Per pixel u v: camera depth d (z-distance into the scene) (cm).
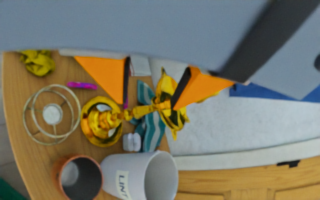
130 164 27.3
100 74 5.3
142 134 45.8
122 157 31.3
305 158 34.4
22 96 20.1
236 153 47.1
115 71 5.2
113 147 38.5
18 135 18.5
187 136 58.1
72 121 29.4
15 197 34.2
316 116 30.9
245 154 45.4
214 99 49.9
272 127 40.4
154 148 49.7
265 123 41.6
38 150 21.6
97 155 33.6
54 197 21.6
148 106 27.3
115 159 31.8
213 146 53.0
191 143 57.7
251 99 43.1
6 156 43.1
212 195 56.9
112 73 5.3
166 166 34.3
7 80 17.3
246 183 47.7
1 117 44.0
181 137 59.6
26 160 18.9
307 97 31.4
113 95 6.8
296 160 35.4
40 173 20.8
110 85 6.1
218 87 6.2
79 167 28.1
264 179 43.6
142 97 52.5
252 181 46.3
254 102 42.7
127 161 28.7
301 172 35.2
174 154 62.9
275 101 38.7
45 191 20.5
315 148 30.8
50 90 25.5
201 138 55.1
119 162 29.8
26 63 21.0
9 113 17.4
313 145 31.3
